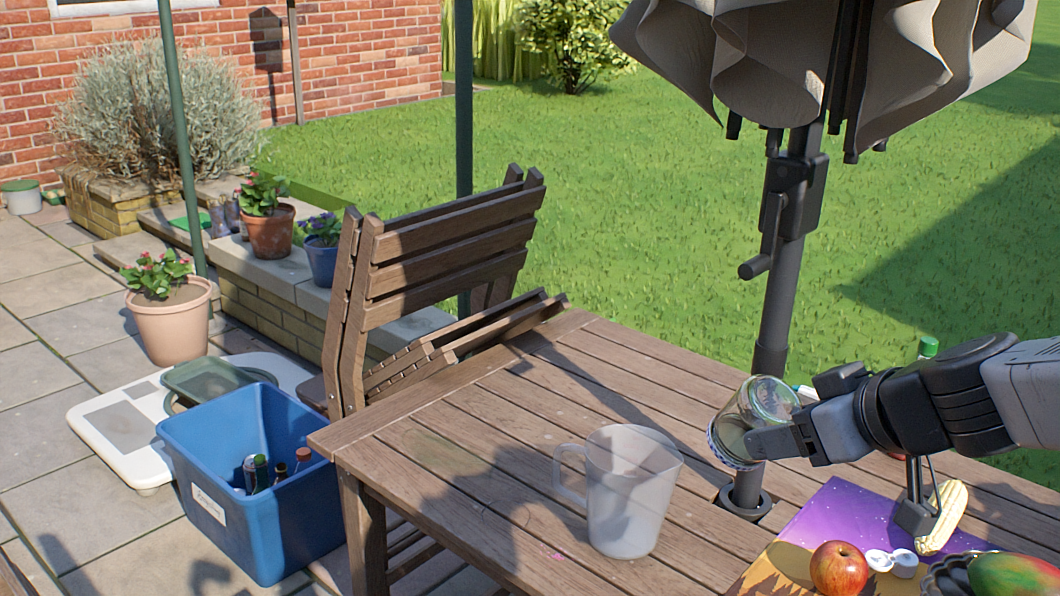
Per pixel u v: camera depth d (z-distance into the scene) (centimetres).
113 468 229.8
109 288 359.2
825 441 67.4
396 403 142.5
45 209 455.6
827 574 99.5
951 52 75.7
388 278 147.4
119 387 282.9
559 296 166.2
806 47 80.7
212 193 387.6
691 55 94.2
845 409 66.3
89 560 206.0
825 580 99.8
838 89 101.2
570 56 611.9
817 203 100.0
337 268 150.5
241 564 202.1
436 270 157.0
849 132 89.8
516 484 122.7
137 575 201.3
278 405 227.2
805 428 69.7
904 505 65.2
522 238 173.4
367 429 135.0
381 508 173.3
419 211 152.9
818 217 101.7
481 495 120.1
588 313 177.3
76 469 239.6
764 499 120.2
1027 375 49.4
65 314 334.5
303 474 192.1
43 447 249.2
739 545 111.2
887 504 119.4
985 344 57.1
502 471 126.5
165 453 234.1
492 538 111.6
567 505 118.6
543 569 106.4
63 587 197.1
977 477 125.9
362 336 153.2
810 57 81.0
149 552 208.9
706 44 93.6
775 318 106.3
